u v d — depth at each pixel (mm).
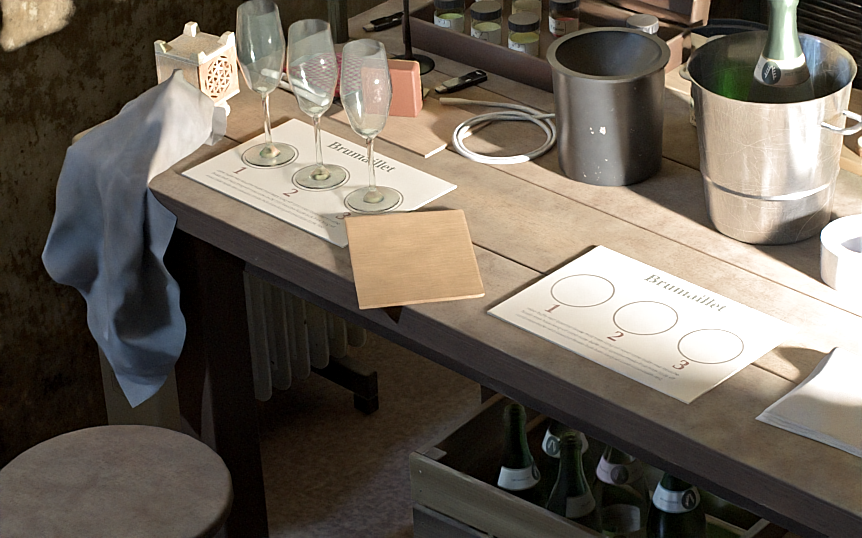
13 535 3130
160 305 3406
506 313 2948
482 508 3521
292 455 4071
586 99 3142
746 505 2823
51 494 3200
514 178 3238
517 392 3034
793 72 3010
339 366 4159
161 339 3412
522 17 3498
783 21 2988
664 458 2756
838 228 2990
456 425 3636
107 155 3326
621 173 3191
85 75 3896
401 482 3991
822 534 2752
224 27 4079
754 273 3007
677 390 2789
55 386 4065
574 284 2997
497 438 3717
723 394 2782
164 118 3289
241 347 3483
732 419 2739
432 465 3554
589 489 3572
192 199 3231
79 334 4068
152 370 3434
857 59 4963
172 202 3242
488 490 3496
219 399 3485
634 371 2827
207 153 3339
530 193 3201
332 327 4135
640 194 3185
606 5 3576
